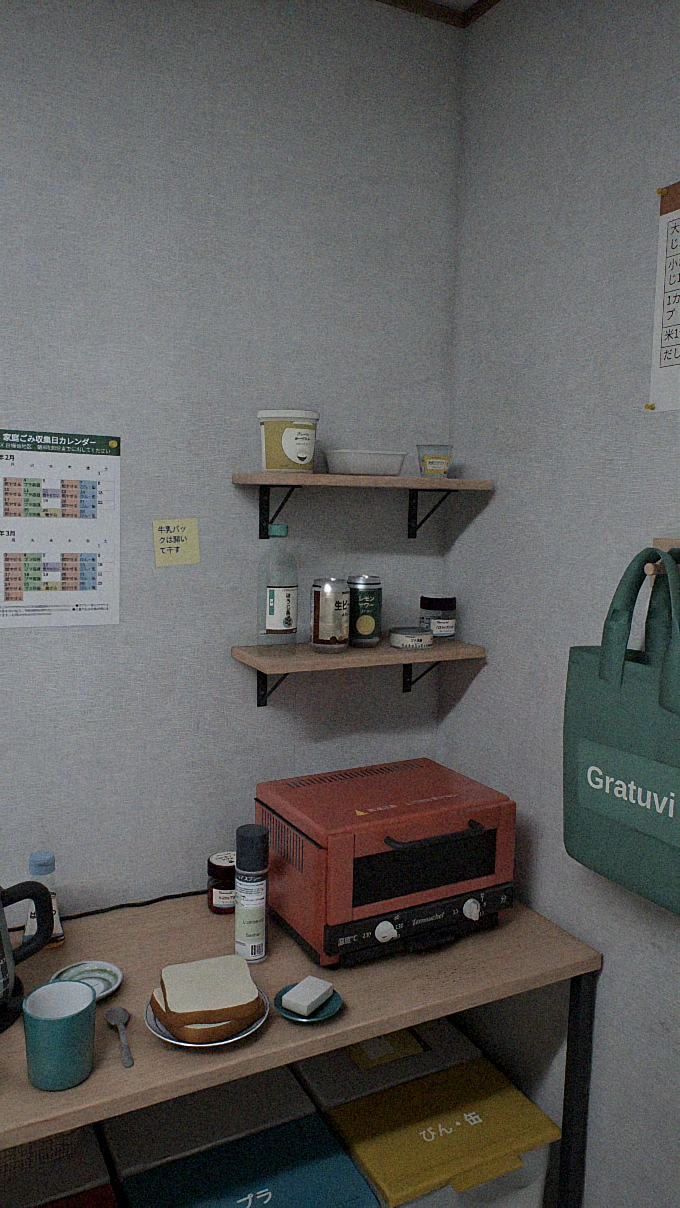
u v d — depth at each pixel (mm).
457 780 1468
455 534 1659
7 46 1246
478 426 1583
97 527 1383
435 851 1437
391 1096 1436
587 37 1311
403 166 1555
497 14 1494
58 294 1317
